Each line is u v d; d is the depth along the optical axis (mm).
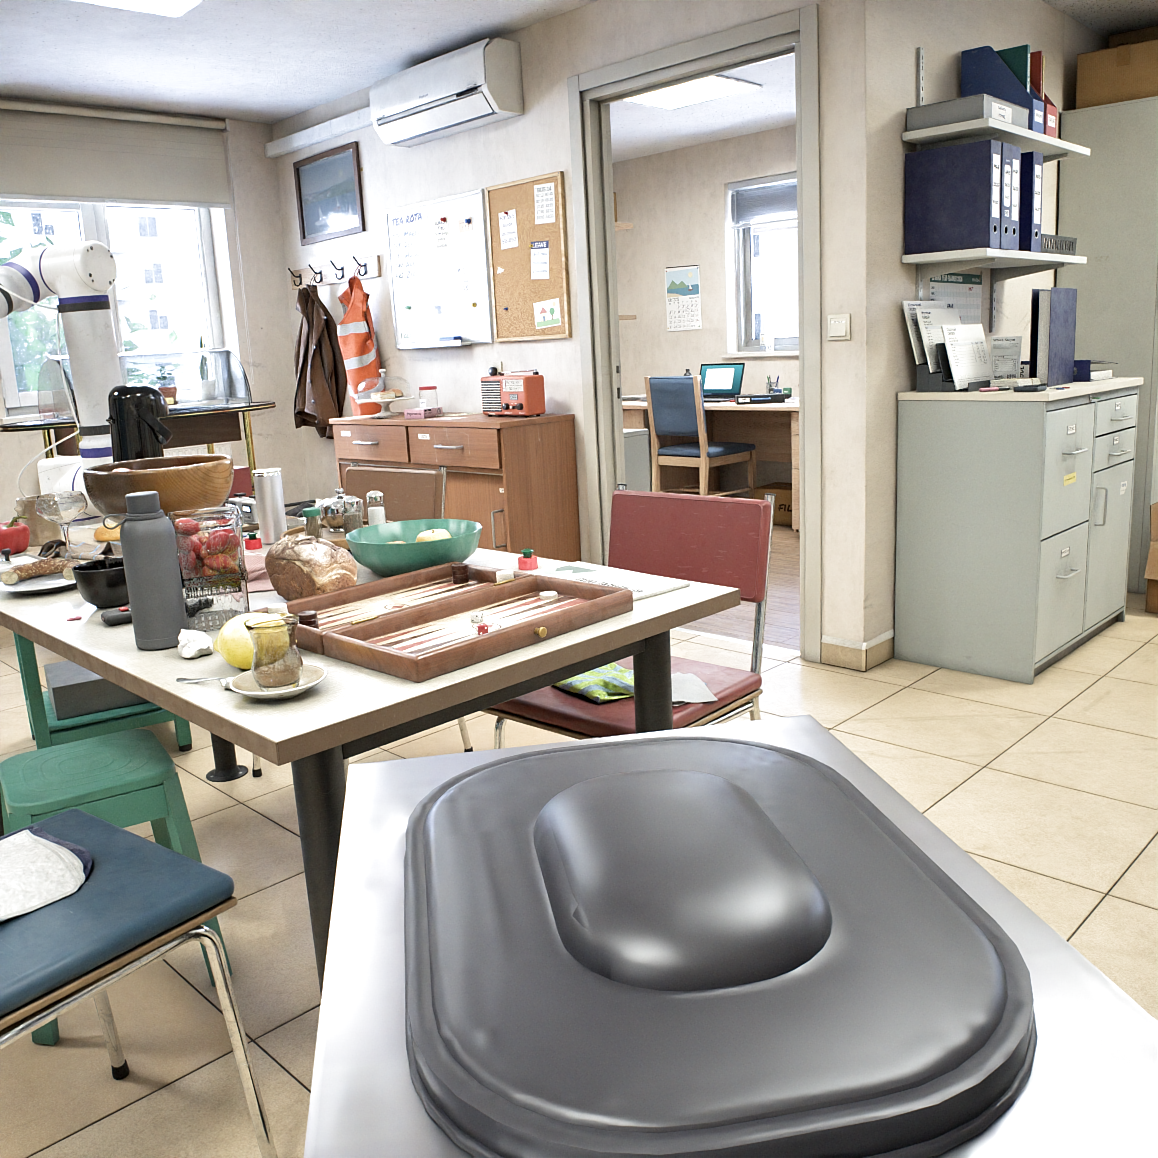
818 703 3188
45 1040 1722
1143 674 3280
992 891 608
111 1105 1575
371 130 4796
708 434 6815
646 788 644
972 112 3072
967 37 3491
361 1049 498
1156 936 1872
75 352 2754
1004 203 3143
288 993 1851
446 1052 458
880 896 562
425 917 571
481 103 4013
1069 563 3362
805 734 868
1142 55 3883
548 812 643
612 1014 474
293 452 5718
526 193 4137
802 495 3515
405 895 630
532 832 660
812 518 3483
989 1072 425
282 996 1842
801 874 548
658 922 508
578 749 800
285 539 1643
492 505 4102
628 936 505
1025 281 4054
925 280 3463
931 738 2865
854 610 3450
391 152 4721
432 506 2750
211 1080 1626
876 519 3410
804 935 509
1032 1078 452
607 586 1515
